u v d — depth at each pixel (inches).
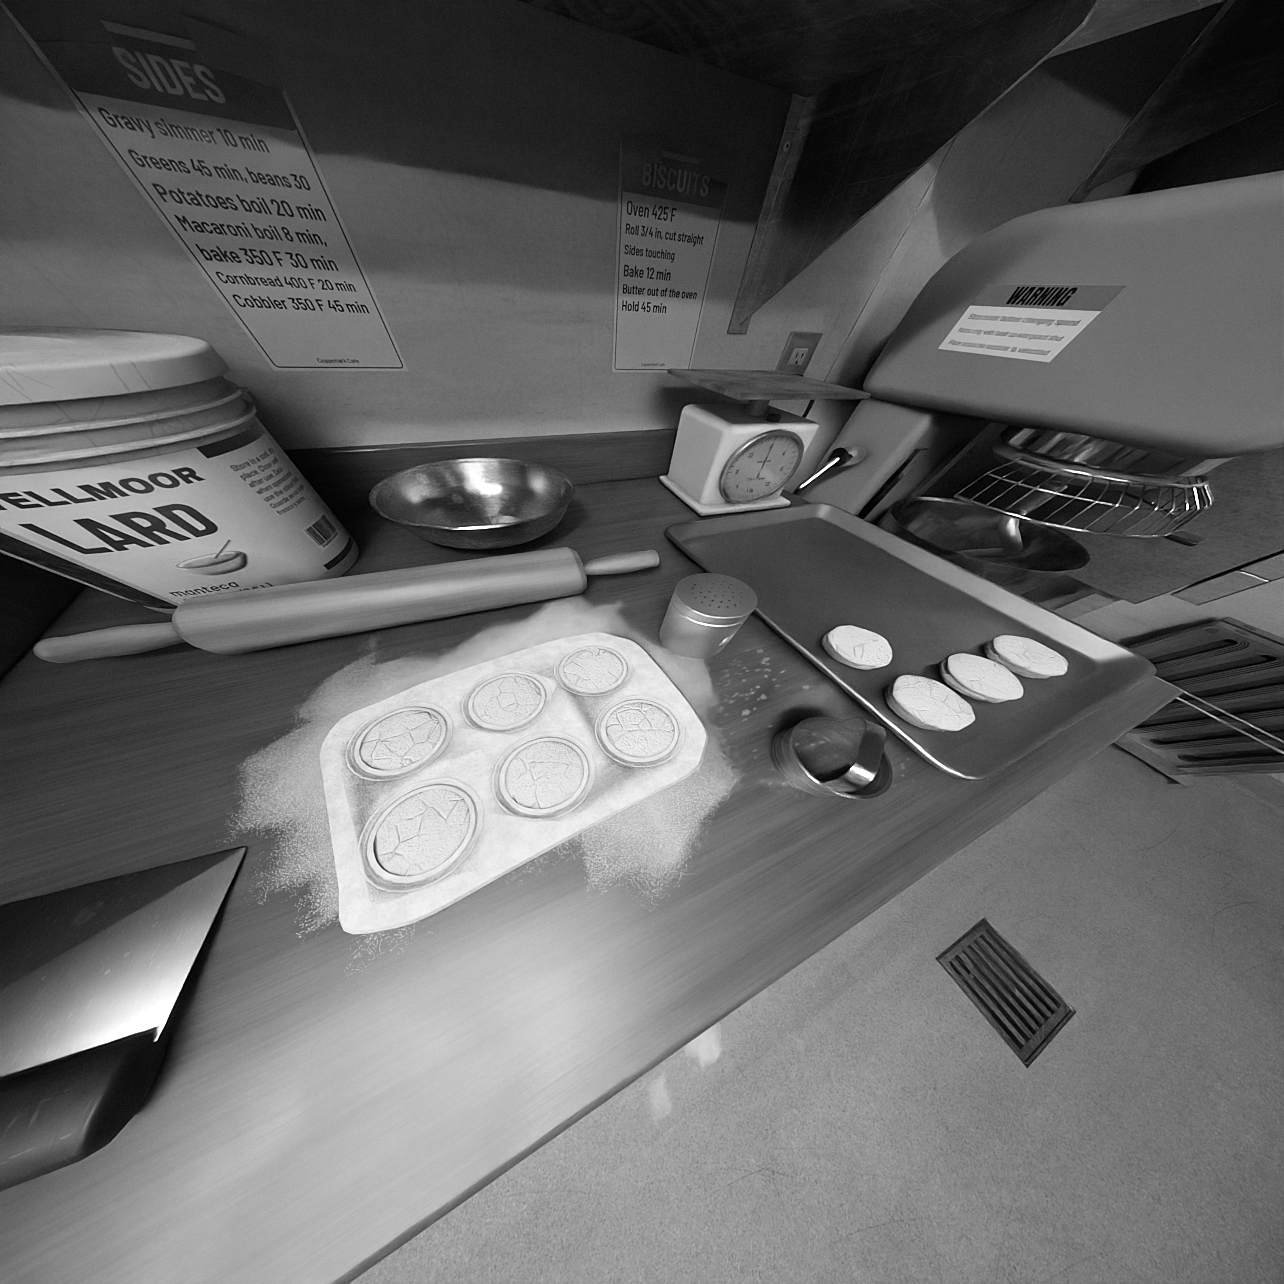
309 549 13.23
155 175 10.16
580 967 6.71
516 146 11.96
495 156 11.98
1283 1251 20.89
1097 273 14.00
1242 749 38.57
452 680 10.66
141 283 11.66
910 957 29.59
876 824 8.91
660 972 6.73
